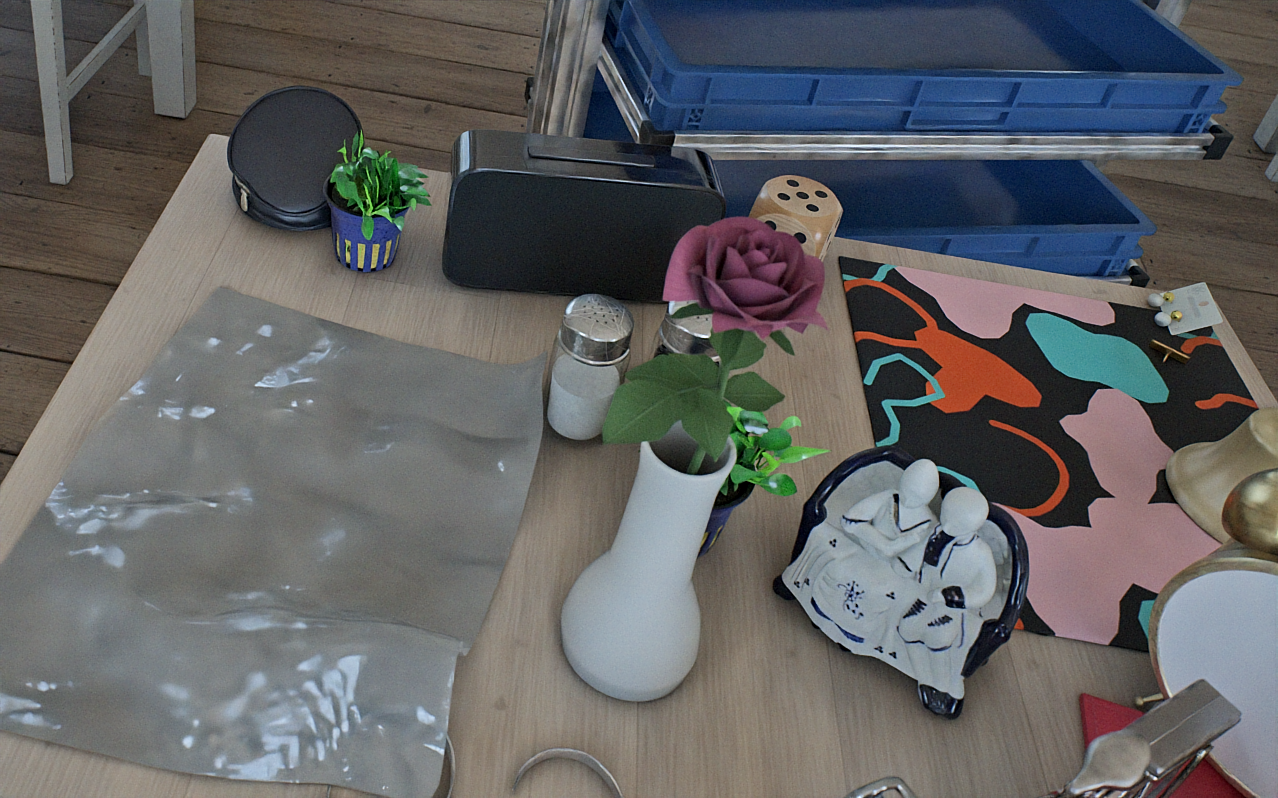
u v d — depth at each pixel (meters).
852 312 0.728
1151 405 0.690
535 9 2.725
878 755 0.491
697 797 0.467
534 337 0.677
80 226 1.889
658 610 0.475
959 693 0.504
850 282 0.752
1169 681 0.506
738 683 0.511
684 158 0.681
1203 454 0.634
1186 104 1.152
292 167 0.721
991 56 1.262
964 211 1.350
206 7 2.540
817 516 0.524
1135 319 0.757
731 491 0.539
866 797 0.343
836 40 1.247
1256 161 2.550
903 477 0.488
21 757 0.448
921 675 0.507
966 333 0.724
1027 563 0.486
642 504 0.452
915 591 0.503
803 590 0.532
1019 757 0.498
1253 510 0.458
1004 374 0.697
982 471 0.630
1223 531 0.607
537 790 0.462
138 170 2.031
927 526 0.491
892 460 0.519
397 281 0.702
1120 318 0.756
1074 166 1.355
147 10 2.044
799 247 0.373
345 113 0.733
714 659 0.519
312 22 2.542
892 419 0.654
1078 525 0.607
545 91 1.225
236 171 0.715
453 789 0.458
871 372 0.684
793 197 0.736
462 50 2.522
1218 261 2.210
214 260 0.697
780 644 0.529
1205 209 2.359
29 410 1.566
